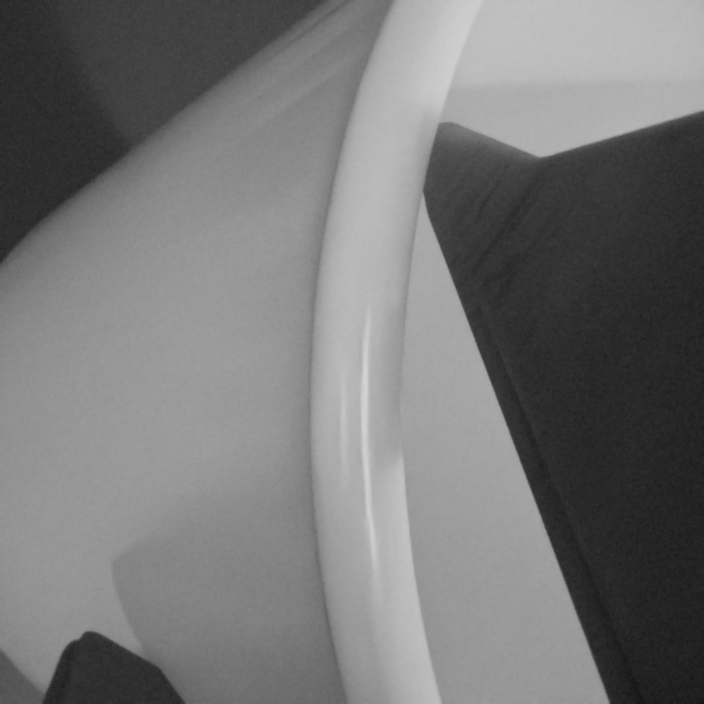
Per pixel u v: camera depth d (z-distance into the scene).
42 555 0.132
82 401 0.120
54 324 0.131
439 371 0.195
